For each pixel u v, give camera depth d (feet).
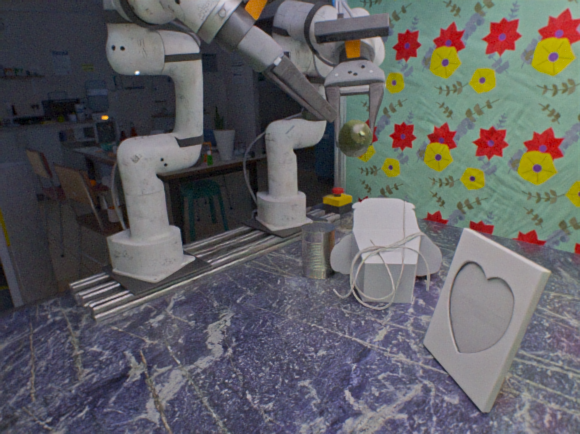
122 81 18.110
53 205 14.558
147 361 2.004
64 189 7.460
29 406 1.717
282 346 2.092
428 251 2.576
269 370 1.915
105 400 1.749
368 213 2.700
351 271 2.439
